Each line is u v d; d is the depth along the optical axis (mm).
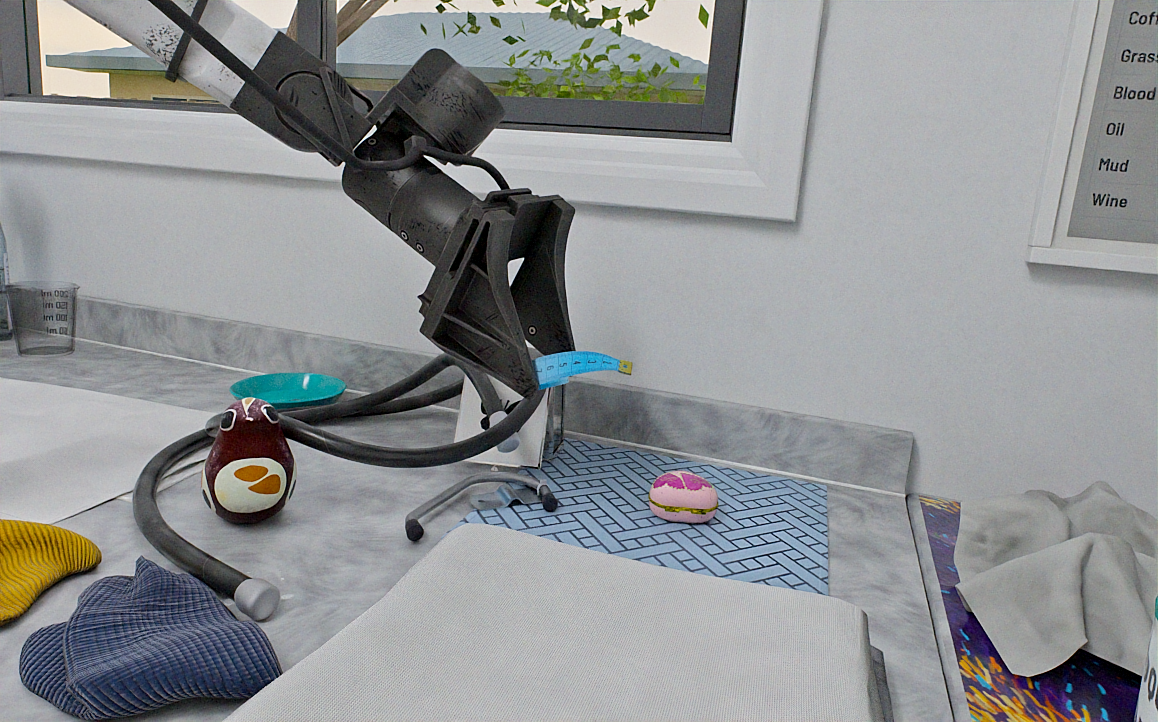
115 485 560
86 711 322
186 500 550
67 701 332
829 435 694
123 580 409
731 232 715
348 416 766
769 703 311
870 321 687
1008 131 626
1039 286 637
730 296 725
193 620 390
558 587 398
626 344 768
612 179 727
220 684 333
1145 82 576
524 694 311
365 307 867
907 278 670
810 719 295
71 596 419
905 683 404
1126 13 573
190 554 446
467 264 445
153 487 539
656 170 713
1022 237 635
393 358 839
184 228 937
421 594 359
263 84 366
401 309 851
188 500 551
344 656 306
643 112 803
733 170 692
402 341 857
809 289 700
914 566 543
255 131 862
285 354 888
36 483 550
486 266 454
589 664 338
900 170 658
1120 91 582
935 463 688
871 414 699
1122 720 387
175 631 373
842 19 654
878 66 651
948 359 670
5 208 1037
